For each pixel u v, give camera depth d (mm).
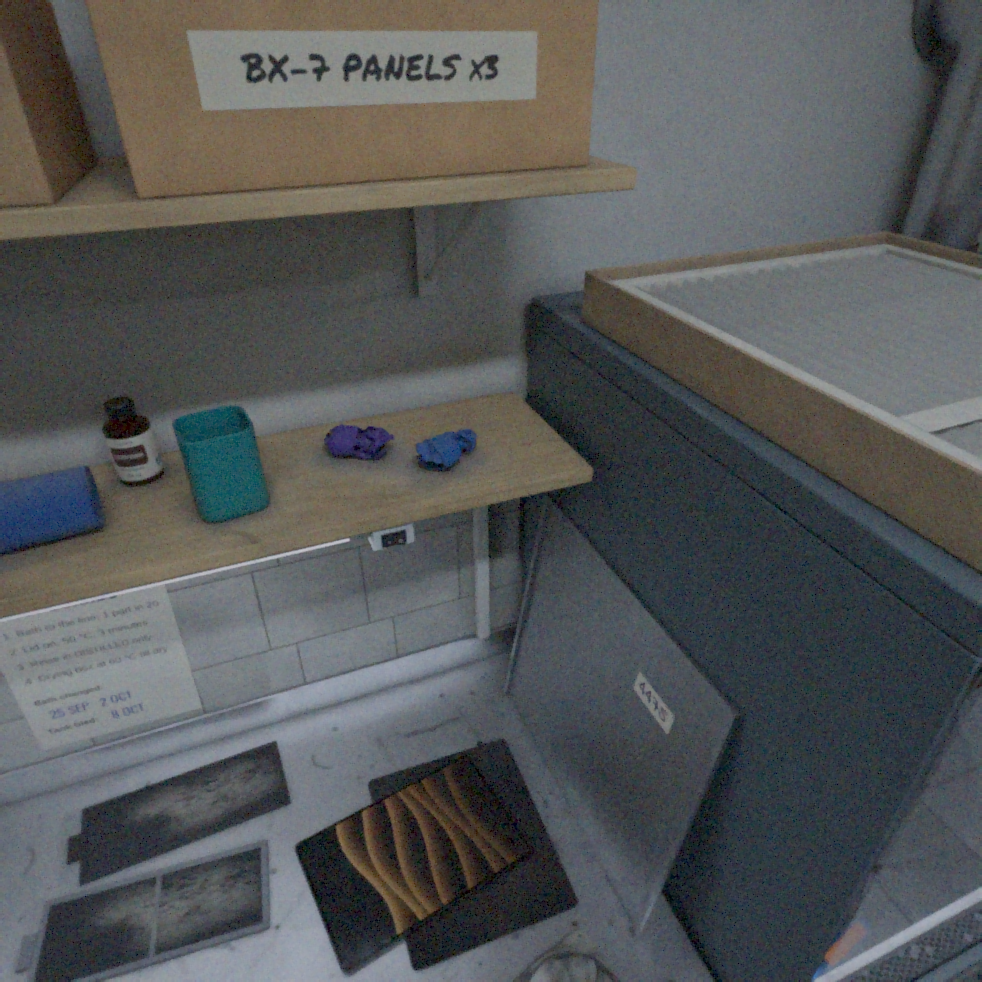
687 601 695
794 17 852
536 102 553
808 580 529
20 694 907
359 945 820
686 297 761
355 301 823
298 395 856
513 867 900
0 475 771
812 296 740
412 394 915
